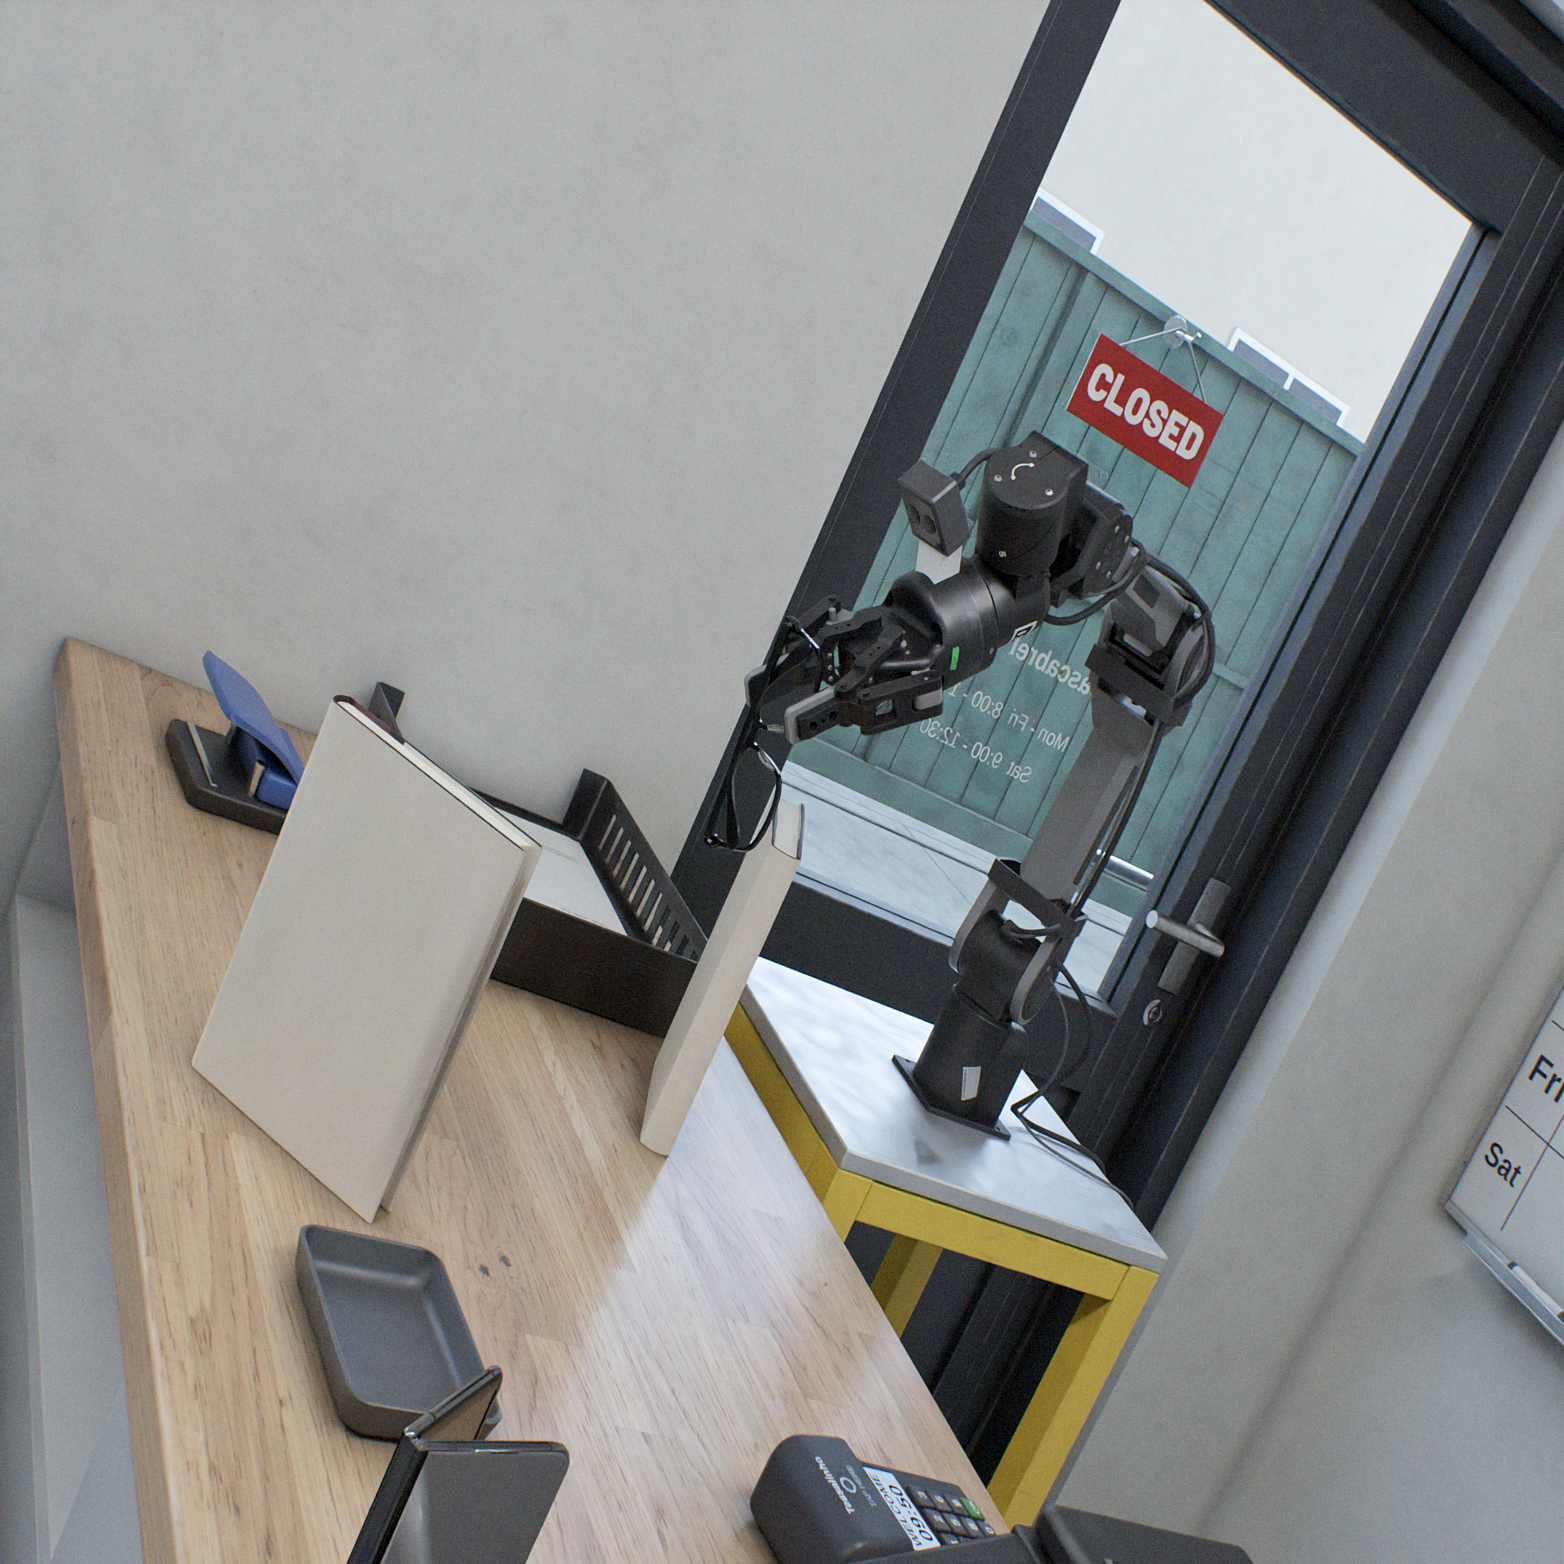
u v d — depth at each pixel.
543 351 1.701
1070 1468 2.504
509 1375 1.056
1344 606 2.337
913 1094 1.701
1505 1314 2.346
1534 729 2.352
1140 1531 0.791
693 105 1.675
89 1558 0.953
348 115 1.568
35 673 1.627
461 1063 1.342
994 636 1.315
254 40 1.521
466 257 1.645
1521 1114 2.384
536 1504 0.764
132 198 1.527
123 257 1.539
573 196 1.663
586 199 1.668
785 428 1.818
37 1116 1.408
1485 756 2.335
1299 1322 2.575
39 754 1.653
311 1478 0.900
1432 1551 2.345
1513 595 2.272
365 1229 1.102
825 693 1.261
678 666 1.863
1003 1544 0.768
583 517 1.771
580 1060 1.453
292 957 1.119
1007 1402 2.567
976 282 1.989
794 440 1.826
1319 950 2.379
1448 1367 2.393
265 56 1.528
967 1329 2.521
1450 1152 2.473
